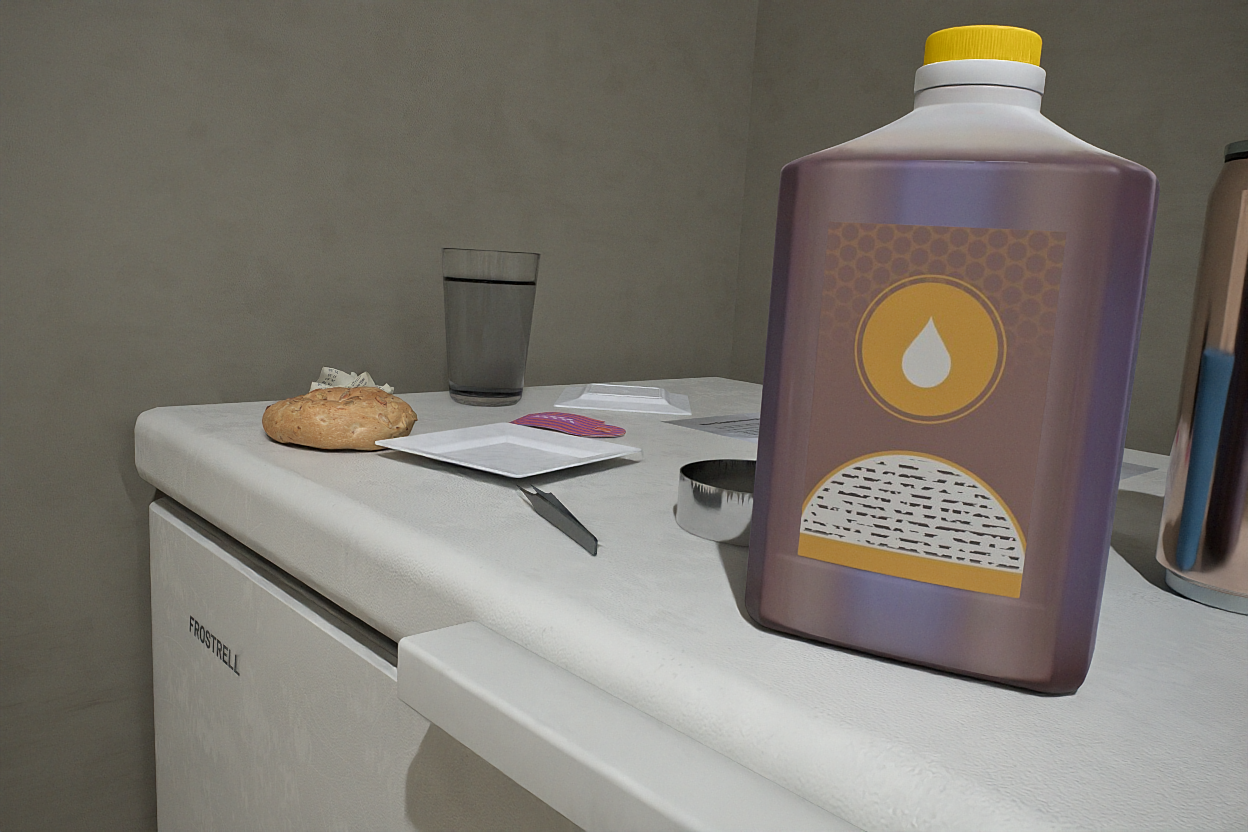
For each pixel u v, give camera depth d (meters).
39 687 0.754
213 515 0.592
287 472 0.537
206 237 0.787
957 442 0.298
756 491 0.342
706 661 0.315
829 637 0.327
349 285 0.877
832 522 0.320
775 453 0.329
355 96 0.852
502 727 0.316
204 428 0.638
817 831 0.254
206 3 0.757
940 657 0.309
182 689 0.674
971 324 0.293
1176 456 0.410
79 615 0.766
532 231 1.002
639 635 0.335
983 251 0.289
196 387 0.800
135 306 0.759
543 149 0.995
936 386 0.299
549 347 1.041
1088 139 0.900
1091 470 0.286
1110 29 0.879
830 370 0.315
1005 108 0.301
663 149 1.105
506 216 0.978
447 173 0.925
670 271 1.143
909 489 0.306
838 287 0.311
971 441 0.296
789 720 0.282
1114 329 0.280
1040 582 0.294
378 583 0.442
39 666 0.752
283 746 0.550
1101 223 0.275
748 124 1.192
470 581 0.394
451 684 0.338
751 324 1.210
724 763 0.287
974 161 0.289
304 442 0.584
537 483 0.543
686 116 1.121
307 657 0.518
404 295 0.915
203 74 0.765
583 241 1.049
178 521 0.670
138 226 0.751
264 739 0.570
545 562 0.405
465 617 0.391
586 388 0.871
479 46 0.926
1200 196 0.834
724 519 0.447
